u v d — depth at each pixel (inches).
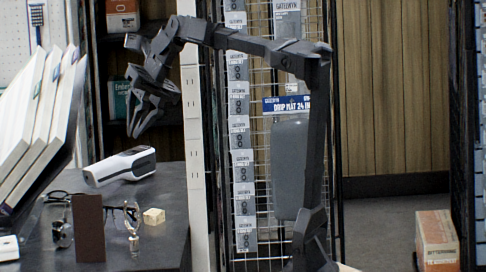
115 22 254.64
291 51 105.47
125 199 131.54
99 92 243.84
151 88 113.23
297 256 108.27
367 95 265.65
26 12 220.33
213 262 243.98
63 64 125.74
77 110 122.94
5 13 220.53
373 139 267.24
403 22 262.59
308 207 108.07
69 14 218.55
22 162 119.64
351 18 262.97
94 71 243.04
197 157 120.92
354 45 263.93
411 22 262.51
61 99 121.50
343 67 264.85
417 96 265.17
